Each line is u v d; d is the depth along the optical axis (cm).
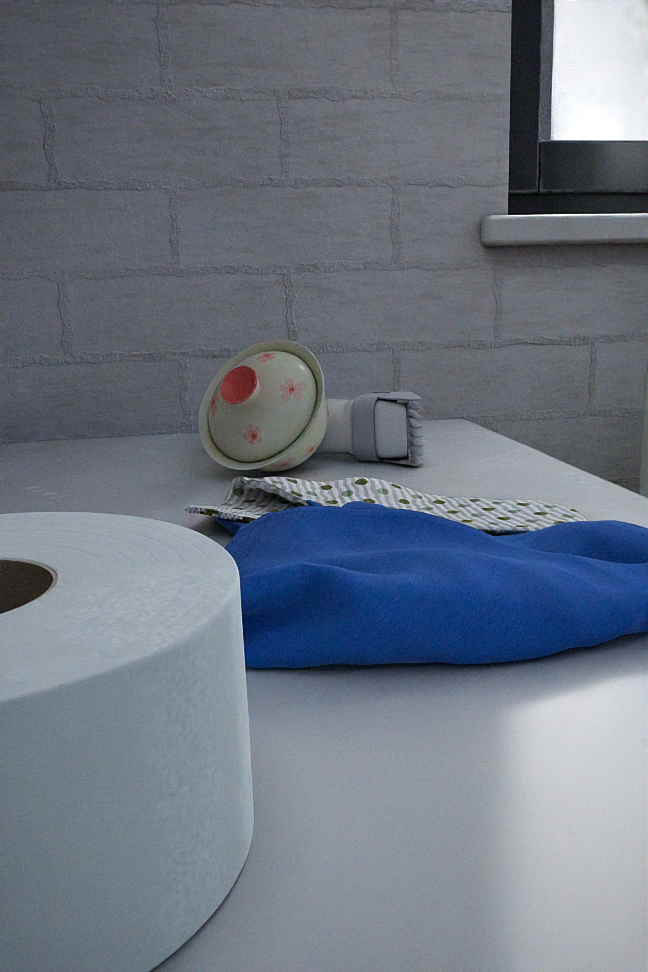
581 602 31.9
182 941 18.0
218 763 18.7
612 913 18.7
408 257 89.6
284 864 20.6
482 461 66.3
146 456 72.1
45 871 15.4
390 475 62.3
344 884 19.9
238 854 20.0
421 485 59.0
